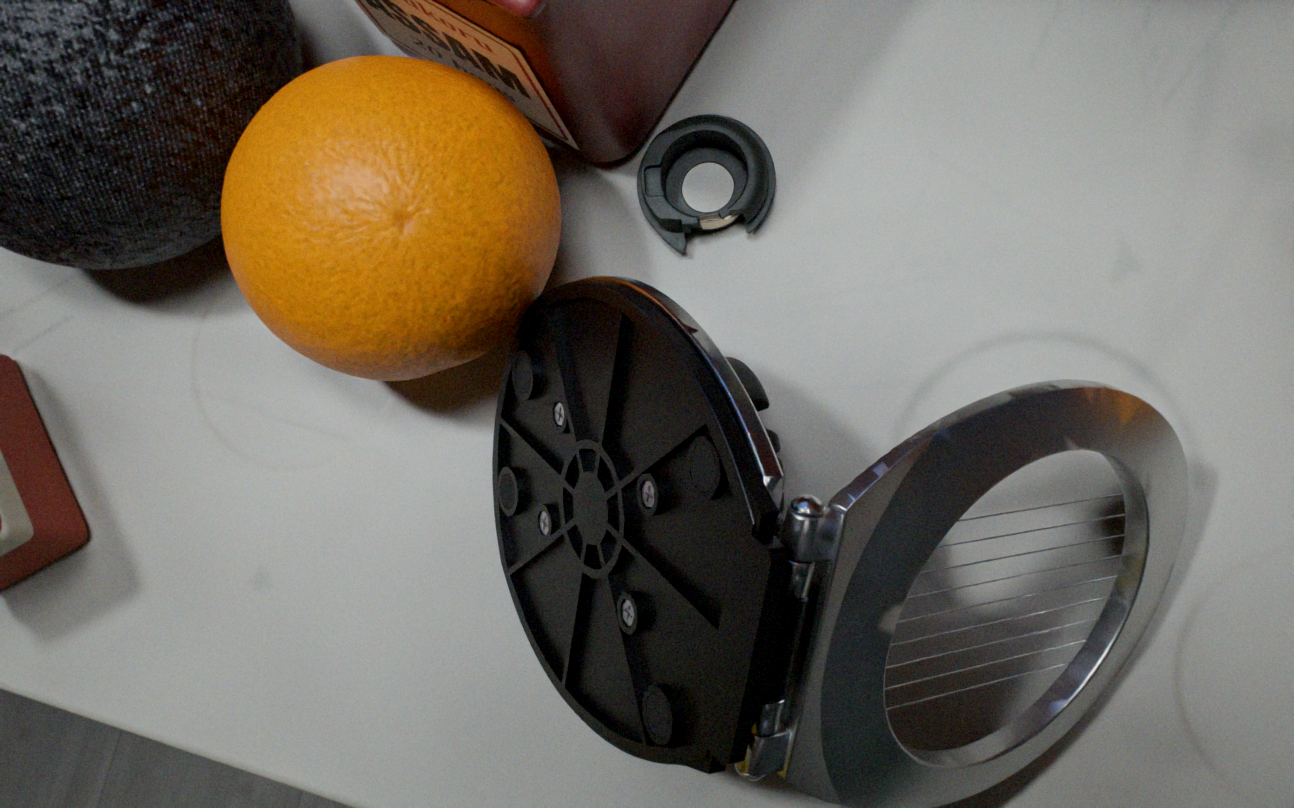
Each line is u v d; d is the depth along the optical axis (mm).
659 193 333
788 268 336
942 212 332
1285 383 314
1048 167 329
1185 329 319
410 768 334
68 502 350
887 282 332
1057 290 325
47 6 280
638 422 271
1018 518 319
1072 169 328
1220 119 324
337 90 282
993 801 312
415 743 334
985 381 325
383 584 341
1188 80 327
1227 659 308
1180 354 319
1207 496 313
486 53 291
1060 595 316
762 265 337
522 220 289
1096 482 318
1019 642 316
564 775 328
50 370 363
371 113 277
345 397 349
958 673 317
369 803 334
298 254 277
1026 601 317
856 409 329
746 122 343
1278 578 309
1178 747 307
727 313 337
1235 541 311
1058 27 334
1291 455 312
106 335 362
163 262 362
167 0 291
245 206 284
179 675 346
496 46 279
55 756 1215
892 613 249
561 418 297
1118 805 308
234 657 345
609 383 276
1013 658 286
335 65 293
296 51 330
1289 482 311
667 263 341
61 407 361
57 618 353
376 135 275
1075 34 333
